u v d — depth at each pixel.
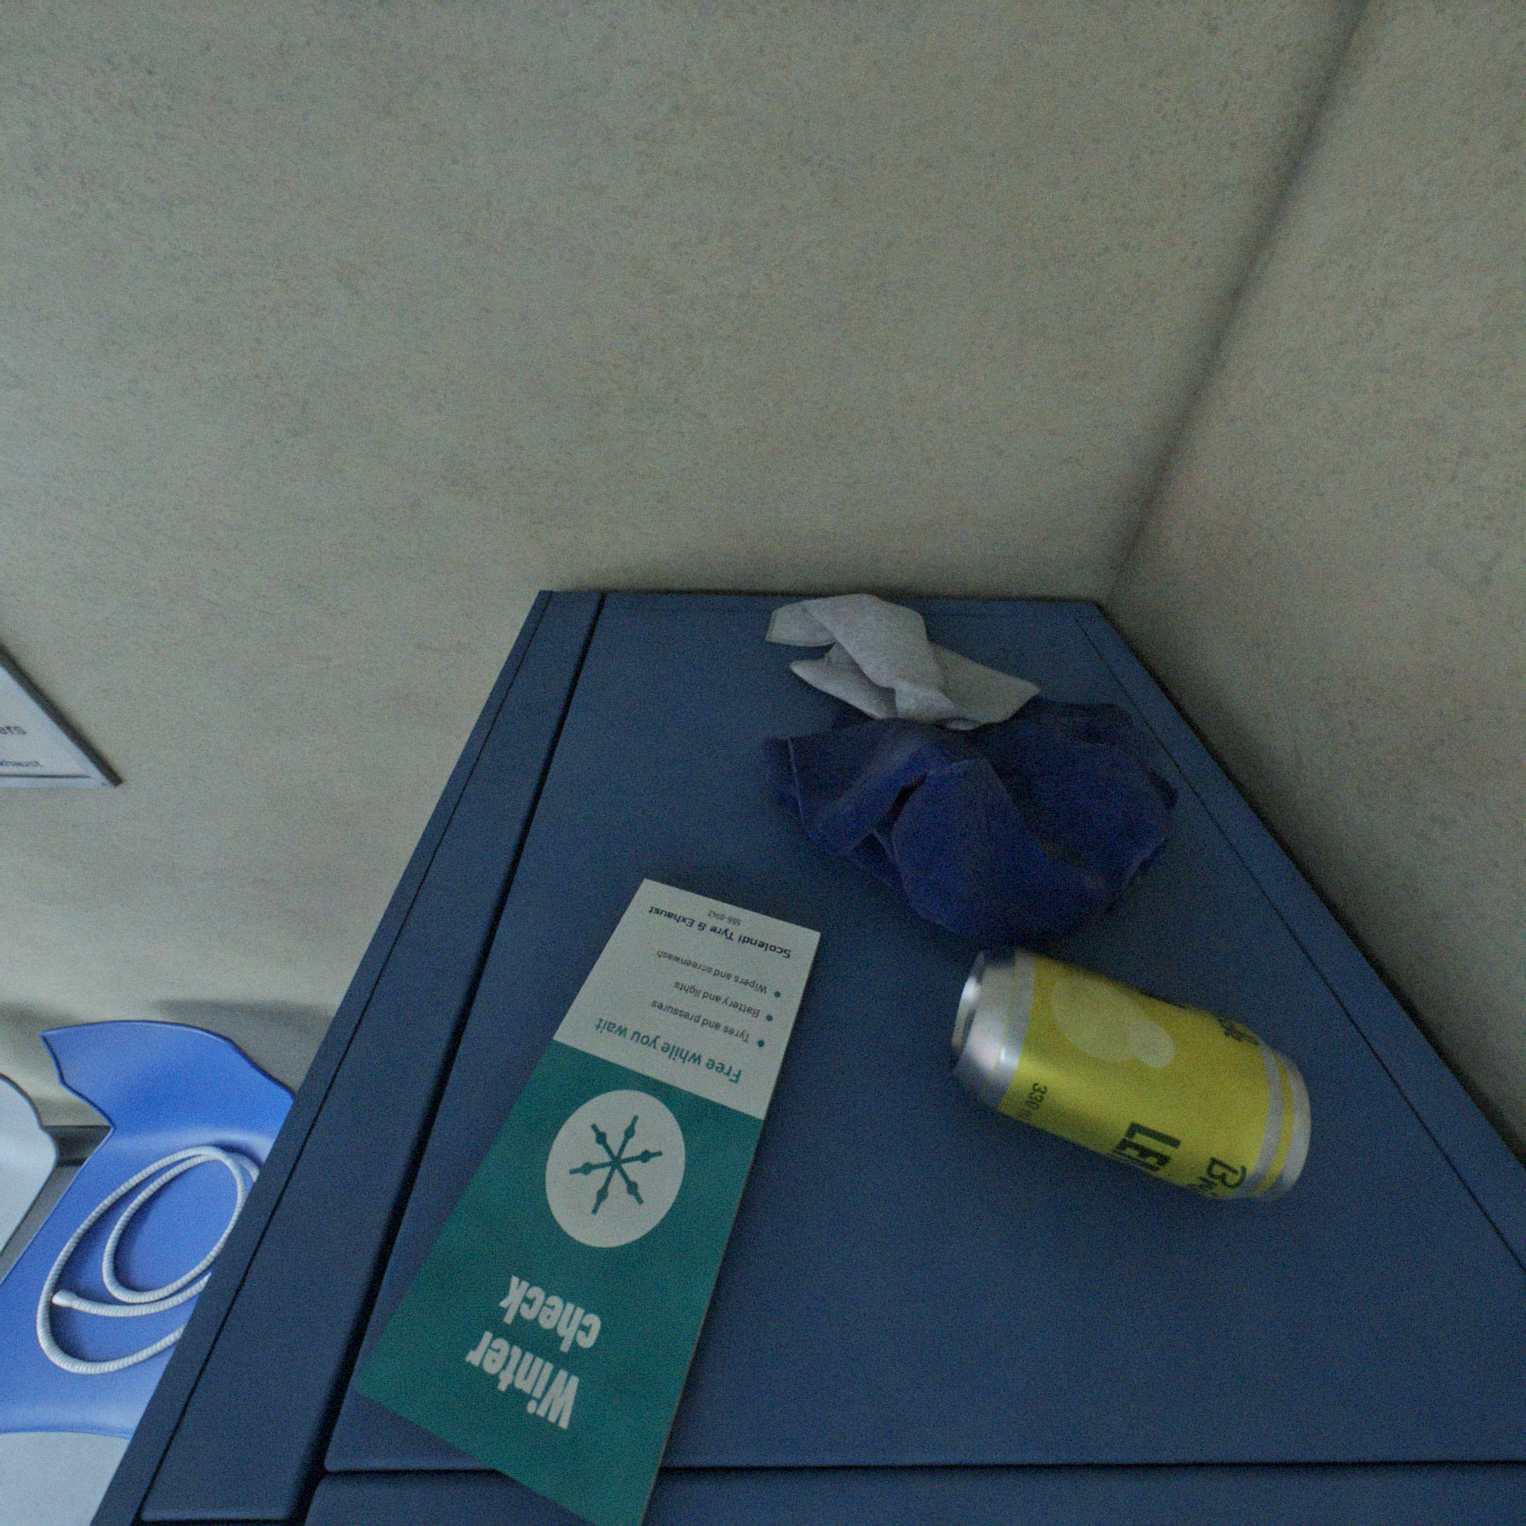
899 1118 0.278
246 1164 1.257
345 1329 0.224
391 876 0.943
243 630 0.661
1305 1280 0.241
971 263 0.460
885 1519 0.196
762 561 0.613
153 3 0.376
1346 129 0.391
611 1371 0.209
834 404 0.522
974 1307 0.233
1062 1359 0.223
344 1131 0.269
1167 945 0.343
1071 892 0.326
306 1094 0.279
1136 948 0.341
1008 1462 0.206
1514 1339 0.230
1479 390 0.318
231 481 0.560
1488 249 0.315
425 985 0.316
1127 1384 0.219
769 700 0.487
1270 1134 0.222
